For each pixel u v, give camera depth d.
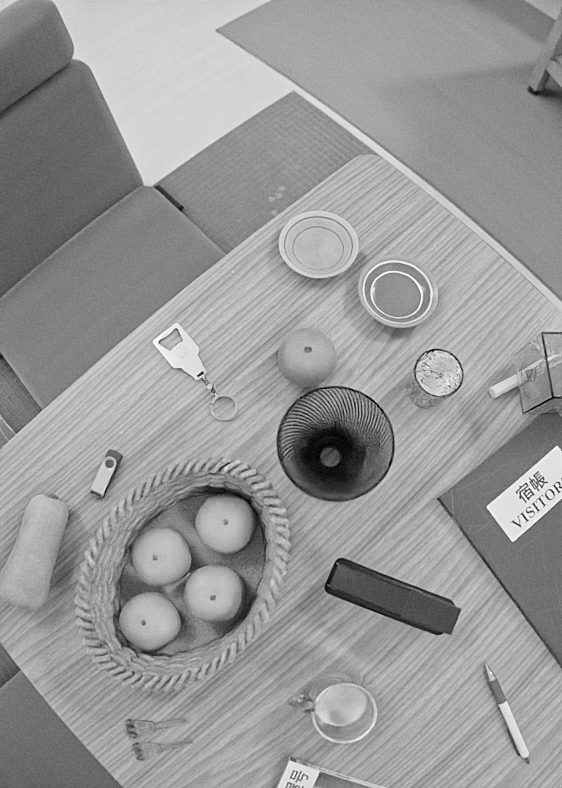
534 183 1.219
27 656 0.572
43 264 1.053
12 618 0.585
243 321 0.693
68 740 0.791
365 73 1.317
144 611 0.545
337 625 0.589
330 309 0.698
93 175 1.024
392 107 1.281
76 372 0.982
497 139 1.257
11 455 0.642
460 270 0.716
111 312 1.016
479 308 0.700
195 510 0.621
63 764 0.778
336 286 0.707
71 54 0.824
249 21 1.382
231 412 0.660
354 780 0.528
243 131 1.256
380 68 1.324
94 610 0.542
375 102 1.285
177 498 0.619
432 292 0.687
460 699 0.562
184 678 0.501
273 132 1.255
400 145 1.244
